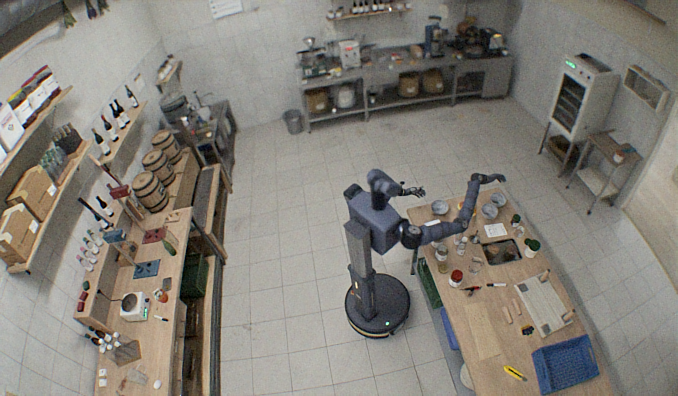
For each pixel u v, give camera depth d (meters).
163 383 1.535
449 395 2.054
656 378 1.562
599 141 2.649
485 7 4.137
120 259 2.155
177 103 3.221
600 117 2.825
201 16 3.639
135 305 1.786
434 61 4.173
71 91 1.894
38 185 1.305
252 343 2.551
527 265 1.834
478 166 3.736
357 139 4.391
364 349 2.423
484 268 1.877
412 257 2.643
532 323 1.566
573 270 2.570
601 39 2.595
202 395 2.059
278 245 3.283
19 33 1.232
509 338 1.537
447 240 2.068
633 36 2.114
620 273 2.409
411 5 4.028
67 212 1.744
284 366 2.385
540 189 3.342
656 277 2.239
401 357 2.333
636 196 3.004
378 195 1.586
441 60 4.181
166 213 2.561
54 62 1.668
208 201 3.173
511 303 1.681
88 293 1.657
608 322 2.122
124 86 2.726
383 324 2.304
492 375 1.415
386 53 4.498
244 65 4.271
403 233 1.590
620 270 2.431
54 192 1.437
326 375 2.302
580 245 2.739
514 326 1.579
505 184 3.472
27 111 1.258
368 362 2.341
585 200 3.119
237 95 4.581
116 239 1.826
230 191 3.905
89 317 1.543
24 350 1.033
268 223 3.513
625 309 2.145
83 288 1.687
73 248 1.737
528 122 4.261
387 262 2.985
